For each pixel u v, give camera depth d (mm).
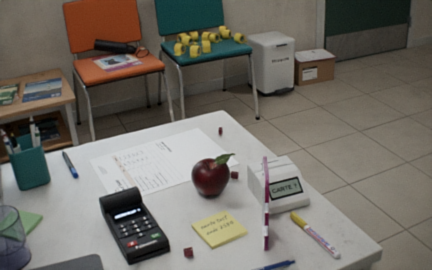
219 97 3219
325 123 2796
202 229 860
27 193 1005
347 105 3000
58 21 2698
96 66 2547
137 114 3052
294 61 3293
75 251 831
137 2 2852
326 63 3312
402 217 1968
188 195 973
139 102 3131
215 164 951
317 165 2391
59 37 2741
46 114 2791
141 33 2949
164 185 1007
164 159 1103
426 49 3936
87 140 2772
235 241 838
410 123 2733
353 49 3709
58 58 2791
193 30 2916
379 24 3719
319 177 2293
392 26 3787
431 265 1692
